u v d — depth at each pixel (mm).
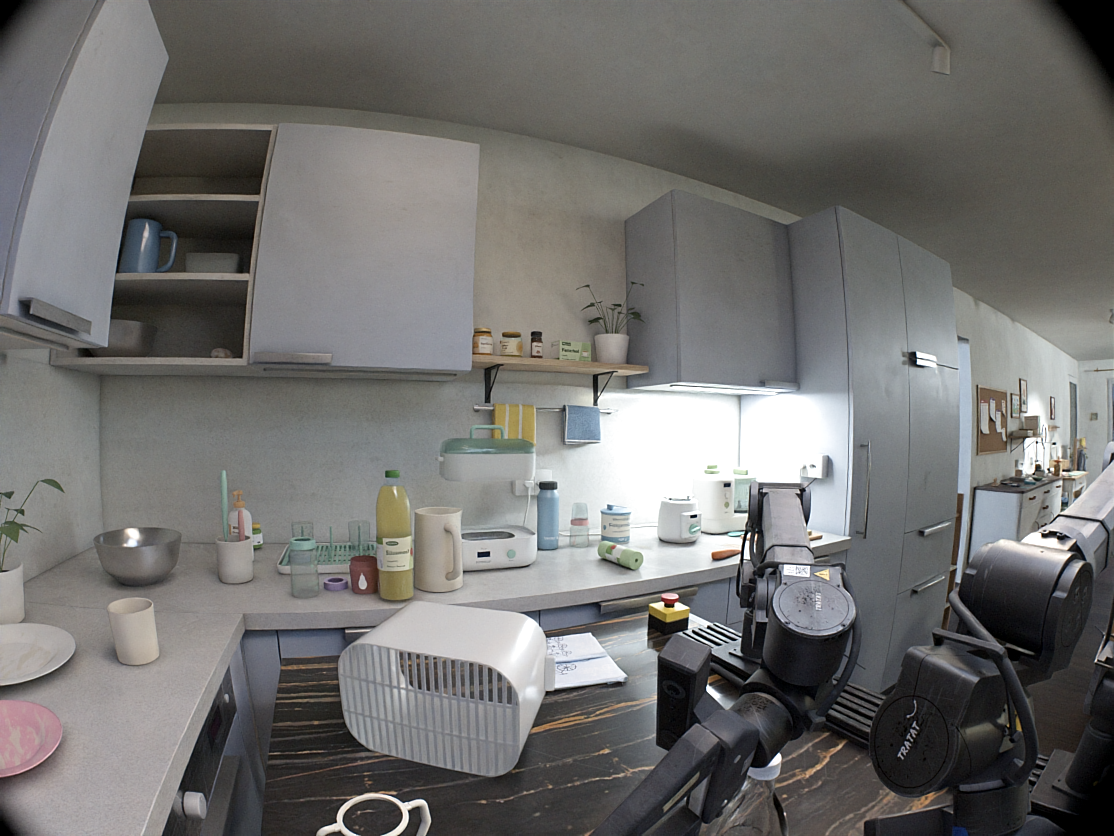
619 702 747
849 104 1347
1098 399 4971
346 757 565
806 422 1777
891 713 193
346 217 1218
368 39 1174
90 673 523
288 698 694
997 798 148
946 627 2303
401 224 1273
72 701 440
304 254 1180
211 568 1128
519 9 1093
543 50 1272
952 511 1927
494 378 1639
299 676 773
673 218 1622
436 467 1656
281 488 1468
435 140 1303
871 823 217
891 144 1525
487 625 670
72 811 260
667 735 336
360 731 595
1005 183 1539
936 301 1865
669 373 1664
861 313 1604
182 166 1244
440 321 1317
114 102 610
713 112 1542
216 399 1390
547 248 1811
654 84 1416
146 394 1301
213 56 1107
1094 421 5048
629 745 623
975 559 220
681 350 1607
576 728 672
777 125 1564
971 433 3194
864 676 1666
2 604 550
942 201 1872
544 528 1533
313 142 1175
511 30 1181
